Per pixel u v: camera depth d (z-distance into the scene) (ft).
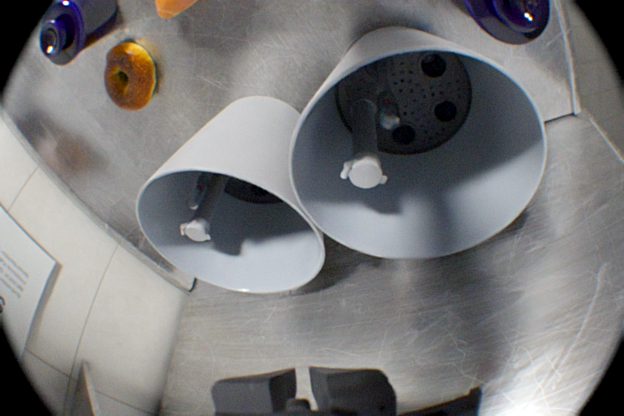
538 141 0.575
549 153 0.983
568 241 0.746
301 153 0.753
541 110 1.032
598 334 0.499
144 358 1.306
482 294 0.851
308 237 1.163
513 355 0.662
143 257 1.478
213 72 1.130
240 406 0.393
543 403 0.499
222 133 0.896
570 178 0.859
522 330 0.692
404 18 0.894
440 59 0.899
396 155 1.142
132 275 1.432
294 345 1.113
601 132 0.838
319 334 1.092
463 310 0.857
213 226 1.306
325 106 0.896
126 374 1.163
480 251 0.949
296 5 0.904
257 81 1.156
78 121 1.212
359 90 0.980
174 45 1.030
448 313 0.881
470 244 0.853
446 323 0.863
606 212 0.680
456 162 1.002
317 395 0.514
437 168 1.053
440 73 0.894
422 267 1.047
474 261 0.941
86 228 1.241
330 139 0.969
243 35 1.004
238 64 1.101
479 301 0.842
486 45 0.896
